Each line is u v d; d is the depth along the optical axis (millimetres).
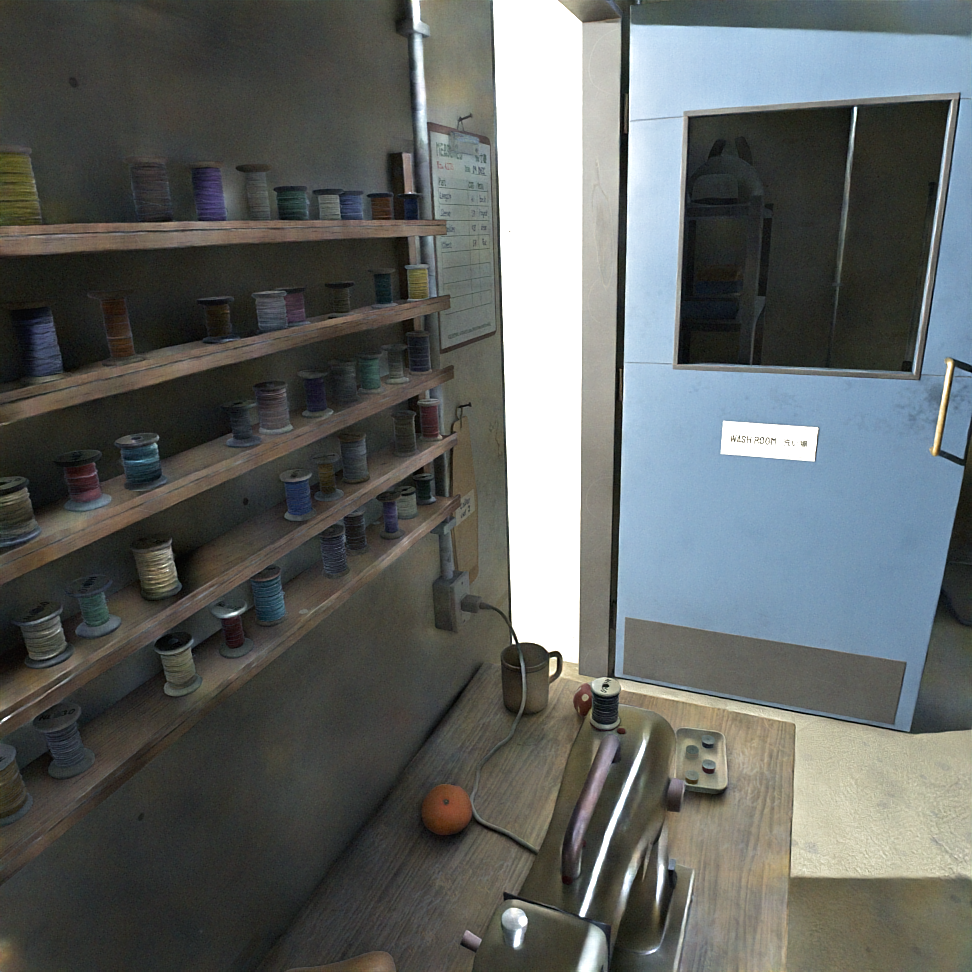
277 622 683
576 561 2473
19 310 432
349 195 732
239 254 656
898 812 1872
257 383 698
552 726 1156
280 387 647
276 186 692
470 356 1156
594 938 509
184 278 599
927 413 1852
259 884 775
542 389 2313
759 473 2078
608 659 2476
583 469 2276
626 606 2394
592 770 631
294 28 688
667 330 2046
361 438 780
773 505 2092
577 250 2123
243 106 638
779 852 898
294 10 685
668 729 748
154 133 553
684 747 1089
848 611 2107
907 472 1919
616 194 1964
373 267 867
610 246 2017
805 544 2093
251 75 643
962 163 1644
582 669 2530
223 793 708
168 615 525
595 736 725
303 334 638
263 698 754
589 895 554
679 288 1993
